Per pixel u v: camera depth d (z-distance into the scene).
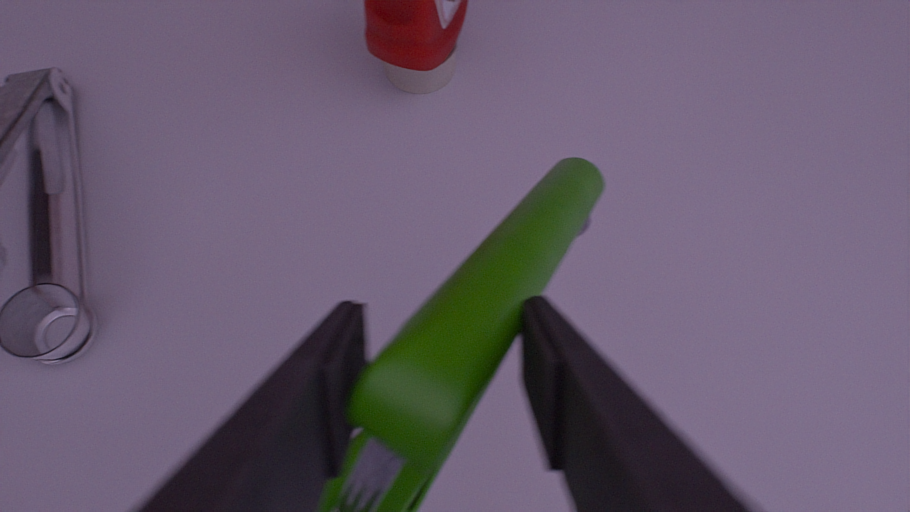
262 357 0.316
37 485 0.285
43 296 0.321
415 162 0.371
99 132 0.367
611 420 0.060
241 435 0.059
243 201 0.353
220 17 0.410
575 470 0.074
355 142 0.374
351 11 0.419
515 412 0.312
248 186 0.357
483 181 0.368
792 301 0.346
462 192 0.364
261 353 0.317
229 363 0.314
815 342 0.337
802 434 0.315
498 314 0.101
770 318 0.341
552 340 0.089
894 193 0.381
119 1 0.410
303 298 0.331
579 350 0.081
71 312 0.318
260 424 0.061
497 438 0.306
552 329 0.091
